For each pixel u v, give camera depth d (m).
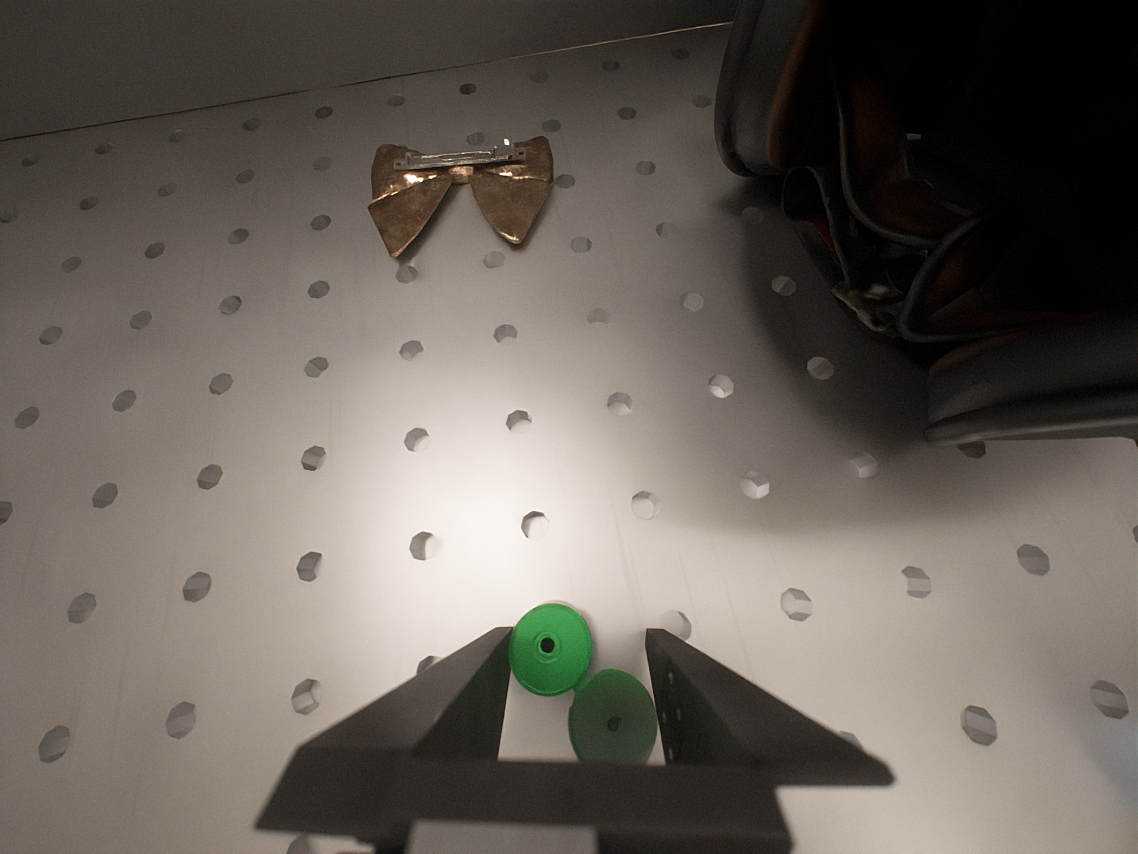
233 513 0.181
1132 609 0.154
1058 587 0.157
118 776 0.150
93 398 0.204
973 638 0.153
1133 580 0.157
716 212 0.226
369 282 0.221
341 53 0.261
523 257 0.222
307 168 0.252
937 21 0.180
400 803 0.051
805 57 0.153
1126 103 0.175
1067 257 0.191
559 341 0.203
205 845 0.142
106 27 0.232
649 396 0.191
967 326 0.156
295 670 0.159
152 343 0.213
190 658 0.162
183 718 0.162
